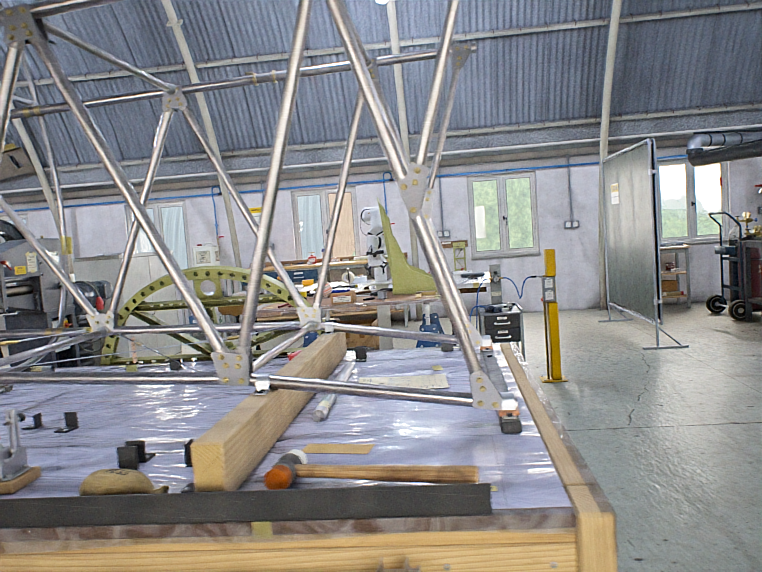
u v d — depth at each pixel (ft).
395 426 4.030
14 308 14.202
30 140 28.368
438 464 3.321
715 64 25.424
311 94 26.925
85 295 16.381
